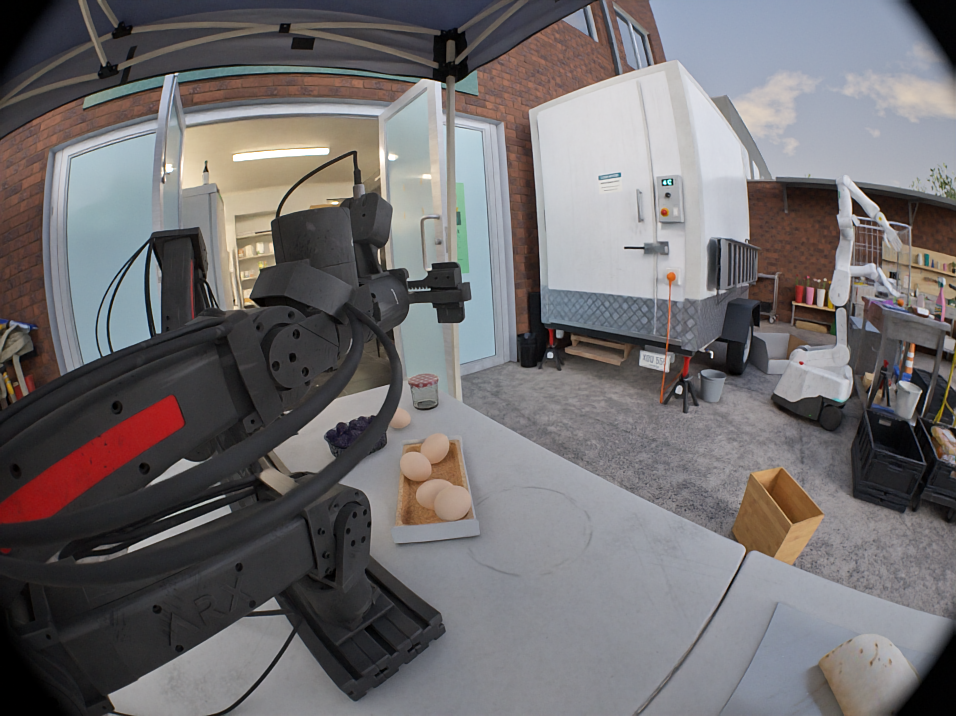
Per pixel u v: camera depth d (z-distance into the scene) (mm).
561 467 527
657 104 1720
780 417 1757
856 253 3045
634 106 1844
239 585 129
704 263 1895
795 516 772
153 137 1264
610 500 433
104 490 71
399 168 2160
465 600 297
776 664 127
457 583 321
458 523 378
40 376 908
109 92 811
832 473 1079
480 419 719
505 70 2694
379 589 278
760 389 2229
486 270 3170
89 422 69
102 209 1155
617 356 2646
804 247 3902
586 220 2494
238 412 151
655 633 221
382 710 167
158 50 477
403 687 194
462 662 223
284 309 176
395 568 342
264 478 208
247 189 4282
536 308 3297
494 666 217
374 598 251
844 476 1014
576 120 2273
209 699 122
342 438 560
